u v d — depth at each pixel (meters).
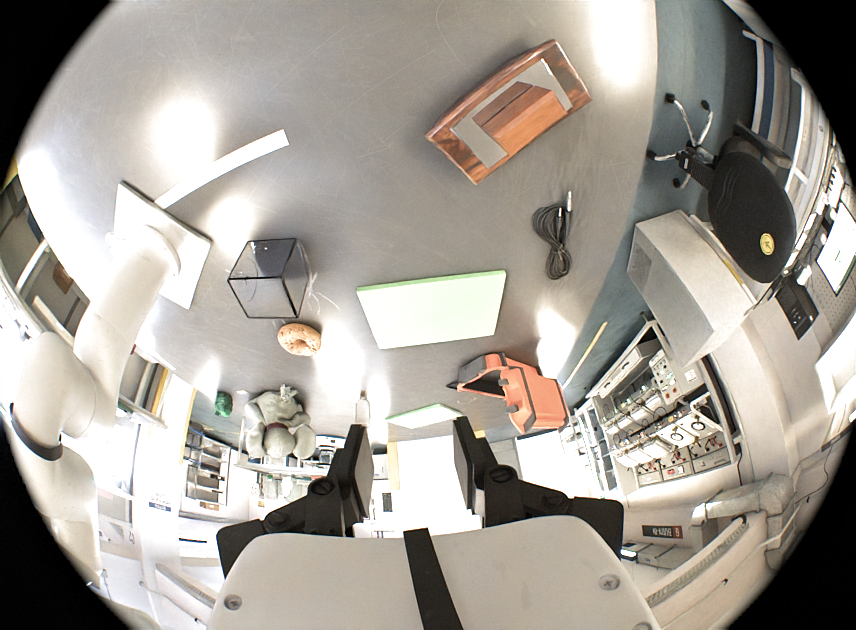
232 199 0.267
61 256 0.191
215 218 0.280
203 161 0.218
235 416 3.508
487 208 0.328
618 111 0.217
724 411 1.477
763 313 1.037
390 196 0.304
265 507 5.376
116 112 0.107
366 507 0.095
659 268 1.236
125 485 0.945
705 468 1.387
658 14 0.351
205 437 4.572
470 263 0.399
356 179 0.281
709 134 0.792
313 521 0.063
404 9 0.142
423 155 0.268
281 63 0.163
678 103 0.659
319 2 0.121
